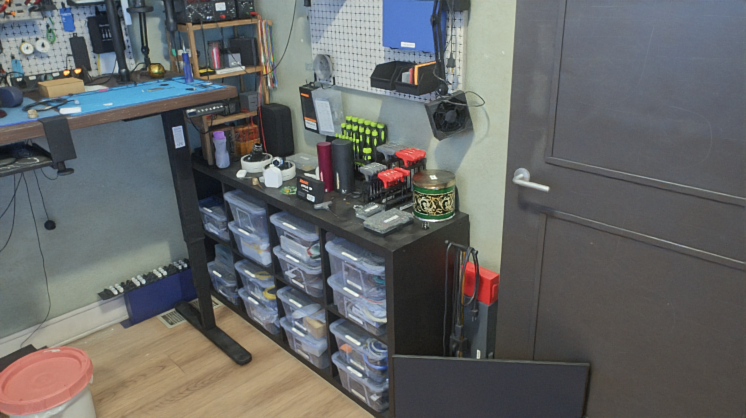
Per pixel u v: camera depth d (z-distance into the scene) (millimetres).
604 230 1624
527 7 1580
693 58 1338
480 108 1933
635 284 1613
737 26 1259
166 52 2712
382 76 2090
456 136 2047
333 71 2402
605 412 1819
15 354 2506
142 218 2852
